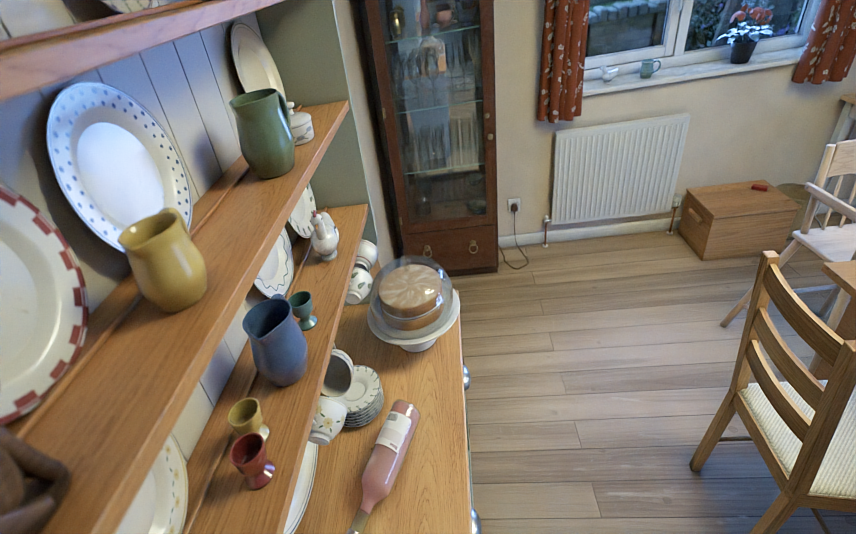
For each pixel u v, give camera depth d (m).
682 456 1.780
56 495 0.314
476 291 2.831
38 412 0.384
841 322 1.428
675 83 2.520
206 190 0.765
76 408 0.388
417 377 1.178
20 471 0.294
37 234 0.428
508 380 2.228
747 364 1.402
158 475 0.567
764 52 2.548
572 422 1.982
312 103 1.119
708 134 2.659
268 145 0.717
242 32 0.921
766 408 1.387
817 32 2.251
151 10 0.570
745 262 2.618
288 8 1.006
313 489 0.974
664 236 2.952
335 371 0.958
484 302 2.733
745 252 2.637
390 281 1.225
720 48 2.562
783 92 2.503
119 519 0.314
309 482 0.976
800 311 1.068
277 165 0.741
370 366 1.239
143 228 0.476
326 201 1.269
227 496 0.606
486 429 2.028
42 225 0.433
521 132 2.739
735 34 2.379
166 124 0.671
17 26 0.448
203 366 0.426
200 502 0.598
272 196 0.694
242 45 0.927
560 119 2.564
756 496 1.619
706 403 1.945
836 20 2.193
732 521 1.569
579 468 1.812
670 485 1.700
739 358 1.414
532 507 1.722
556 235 3.096
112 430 0.360
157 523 0.550
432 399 1.112
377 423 1.083
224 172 0.827
